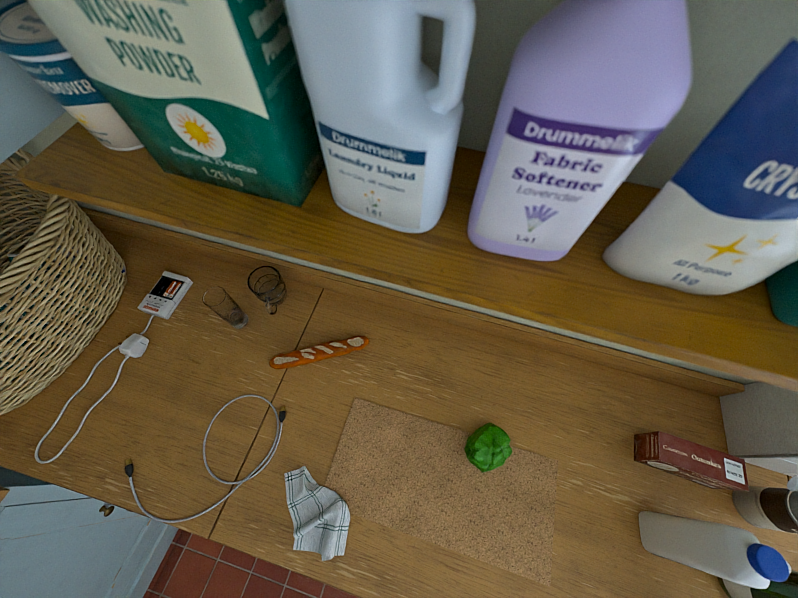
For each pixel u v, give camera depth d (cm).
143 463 73.7
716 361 32.0
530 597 64.2
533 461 74.5
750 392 74.7
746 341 32.7
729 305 34.4
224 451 74.9
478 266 36.2
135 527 122.9
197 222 38.5
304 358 82.2
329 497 70.4
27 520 85.2
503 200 29.8
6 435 76.2
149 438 75.9
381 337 87.7
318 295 93.0
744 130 22.7
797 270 32.3
